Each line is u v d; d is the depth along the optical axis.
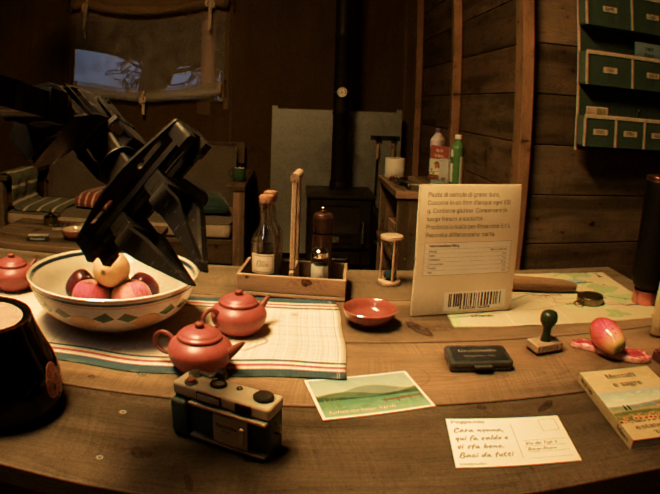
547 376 0.705
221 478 0.495
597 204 2.095
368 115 3.907
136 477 0.480
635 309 0.934
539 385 0.680
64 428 0.549
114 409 0.608
